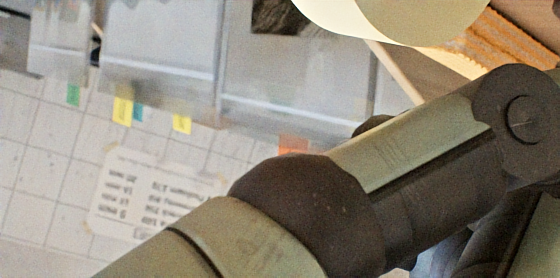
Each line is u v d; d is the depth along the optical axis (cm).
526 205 15.9
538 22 43.2
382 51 70.5
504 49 44.8
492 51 44.0
